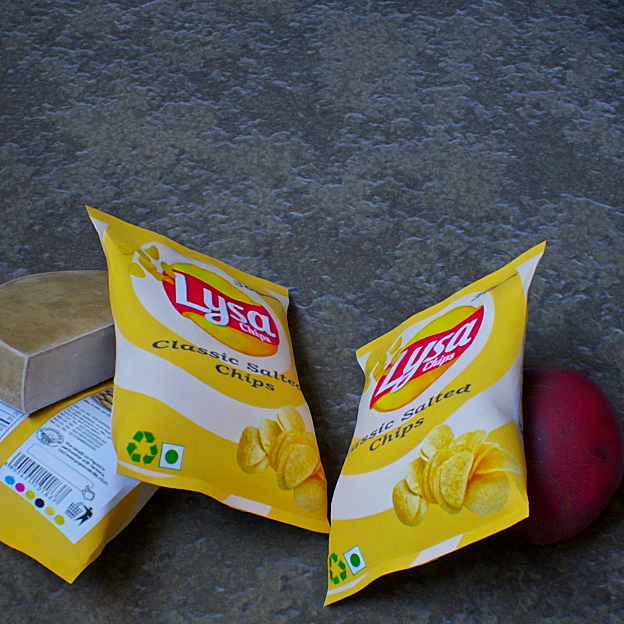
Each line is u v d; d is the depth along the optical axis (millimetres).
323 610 643
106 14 907
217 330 657
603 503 647
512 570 663
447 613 647
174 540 662
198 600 643
